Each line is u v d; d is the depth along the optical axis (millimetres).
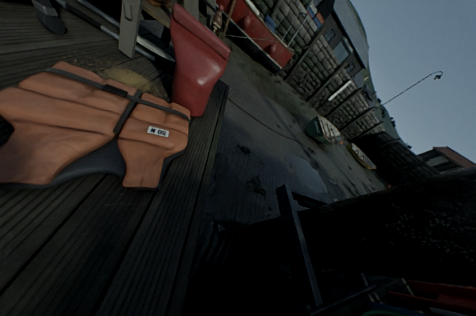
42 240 246
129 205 347
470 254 386
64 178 290
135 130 397
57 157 273
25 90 296
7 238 228
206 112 814
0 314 193
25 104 281
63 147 283
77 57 507
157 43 952
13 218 241
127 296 265
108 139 355
